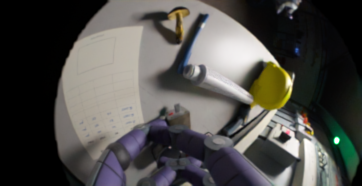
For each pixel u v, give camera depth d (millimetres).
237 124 368
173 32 102
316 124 739
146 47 91
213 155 54
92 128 69
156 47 101
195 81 162
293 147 298
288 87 292
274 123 614
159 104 155
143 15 52
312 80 1688
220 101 276
